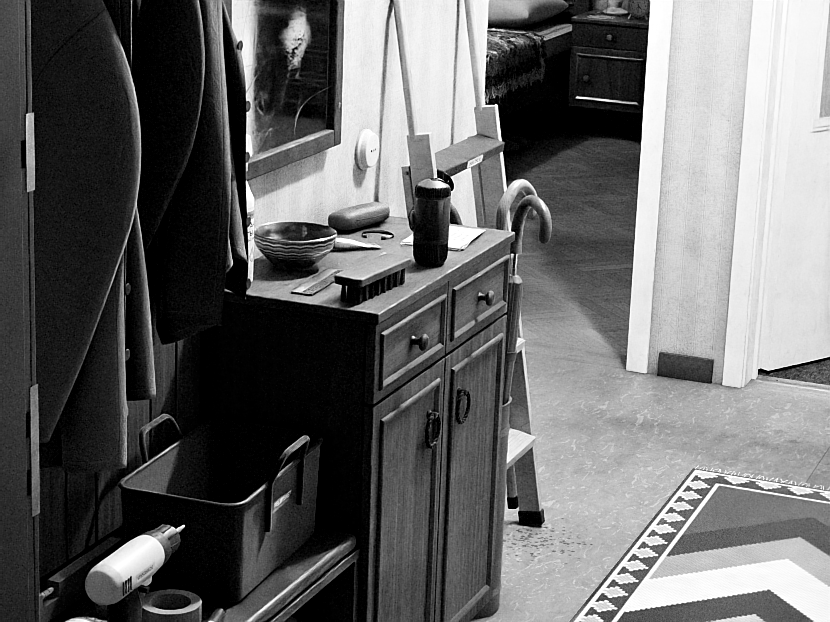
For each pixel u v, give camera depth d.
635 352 5.883
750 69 5.554
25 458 2.099
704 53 5.606
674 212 5.749
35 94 2.721
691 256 5.760
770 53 5.534
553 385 5.745
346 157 4.014
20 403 2.076
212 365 3.470
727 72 5.594
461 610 3.938
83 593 3.138
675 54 5.638
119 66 2.743
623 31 9.163
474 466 3.897
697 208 5.720
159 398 3.353
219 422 3.446
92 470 2.838
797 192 5.811
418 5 4.256
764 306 5.886
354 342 3.354
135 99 2.766
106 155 2.746
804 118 5.755
